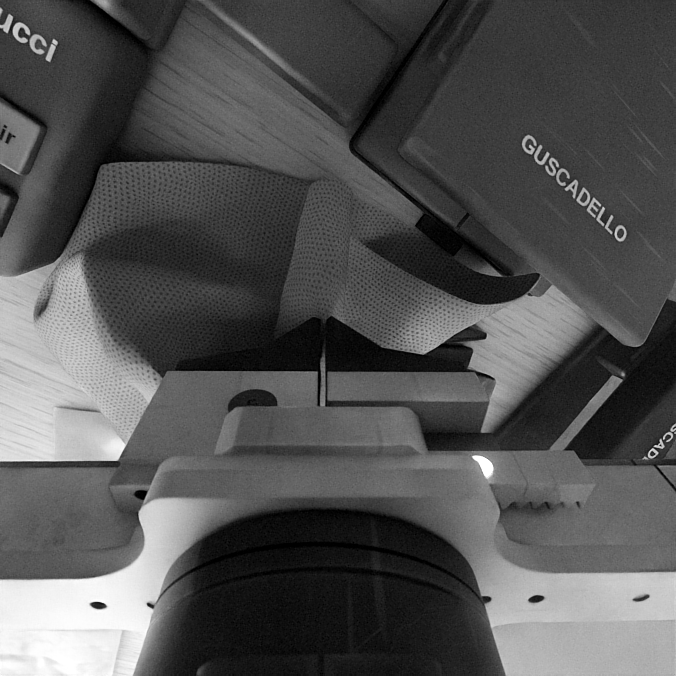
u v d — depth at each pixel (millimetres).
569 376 211
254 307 169
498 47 104
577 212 115
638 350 188
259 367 105
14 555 70
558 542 75
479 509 60
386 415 70
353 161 171
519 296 165
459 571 60
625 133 119
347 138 167
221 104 159
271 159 168
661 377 170
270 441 64
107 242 163
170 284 149
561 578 71
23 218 132
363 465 63
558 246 114
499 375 217
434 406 92
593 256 118
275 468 62
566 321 208
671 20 119
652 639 206
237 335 173
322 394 156
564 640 241
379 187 175
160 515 59
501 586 72
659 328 186
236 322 168
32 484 83
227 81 156
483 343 209
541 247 112
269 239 178
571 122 113
